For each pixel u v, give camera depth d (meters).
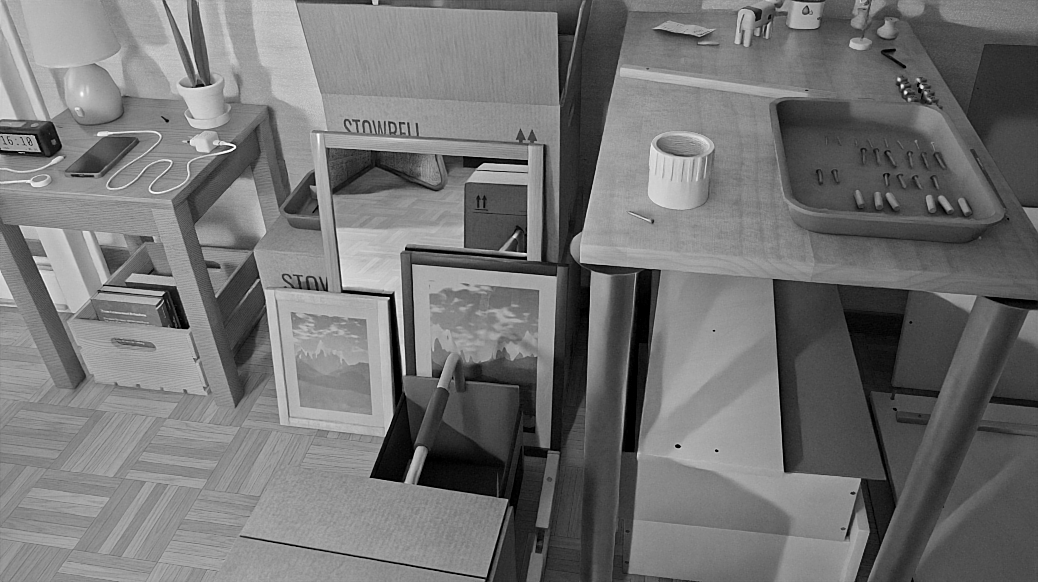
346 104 1.366
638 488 1.243
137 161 1.526
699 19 1.446
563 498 1.499
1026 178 1.550
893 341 1.835
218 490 1.530
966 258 0.838
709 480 1.206
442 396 1.275
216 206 1.977
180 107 1.722
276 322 1.563
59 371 1.731
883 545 1.113
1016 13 1.426
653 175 0.924
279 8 1.654
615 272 0.879
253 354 1.842
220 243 2.043
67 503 1.512
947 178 0.964
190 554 1.417
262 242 1.591
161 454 1.605
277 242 1.589
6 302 1.954
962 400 0.922
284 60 1.720
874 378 1.740
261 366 1.809
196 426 1.664
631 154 1.037
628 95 1.185
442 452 1.551
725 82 1.183
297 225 1.615
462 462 1.559
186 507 1.499
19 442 1.638
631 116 1.128
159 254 1.914
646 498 1.253
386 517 0.980
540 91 1.284
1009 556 1.358
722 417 1.236
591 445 1.069
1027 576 1.327
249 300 1.875
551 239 1.453
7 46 1.609
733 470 1.167
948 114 1.033
